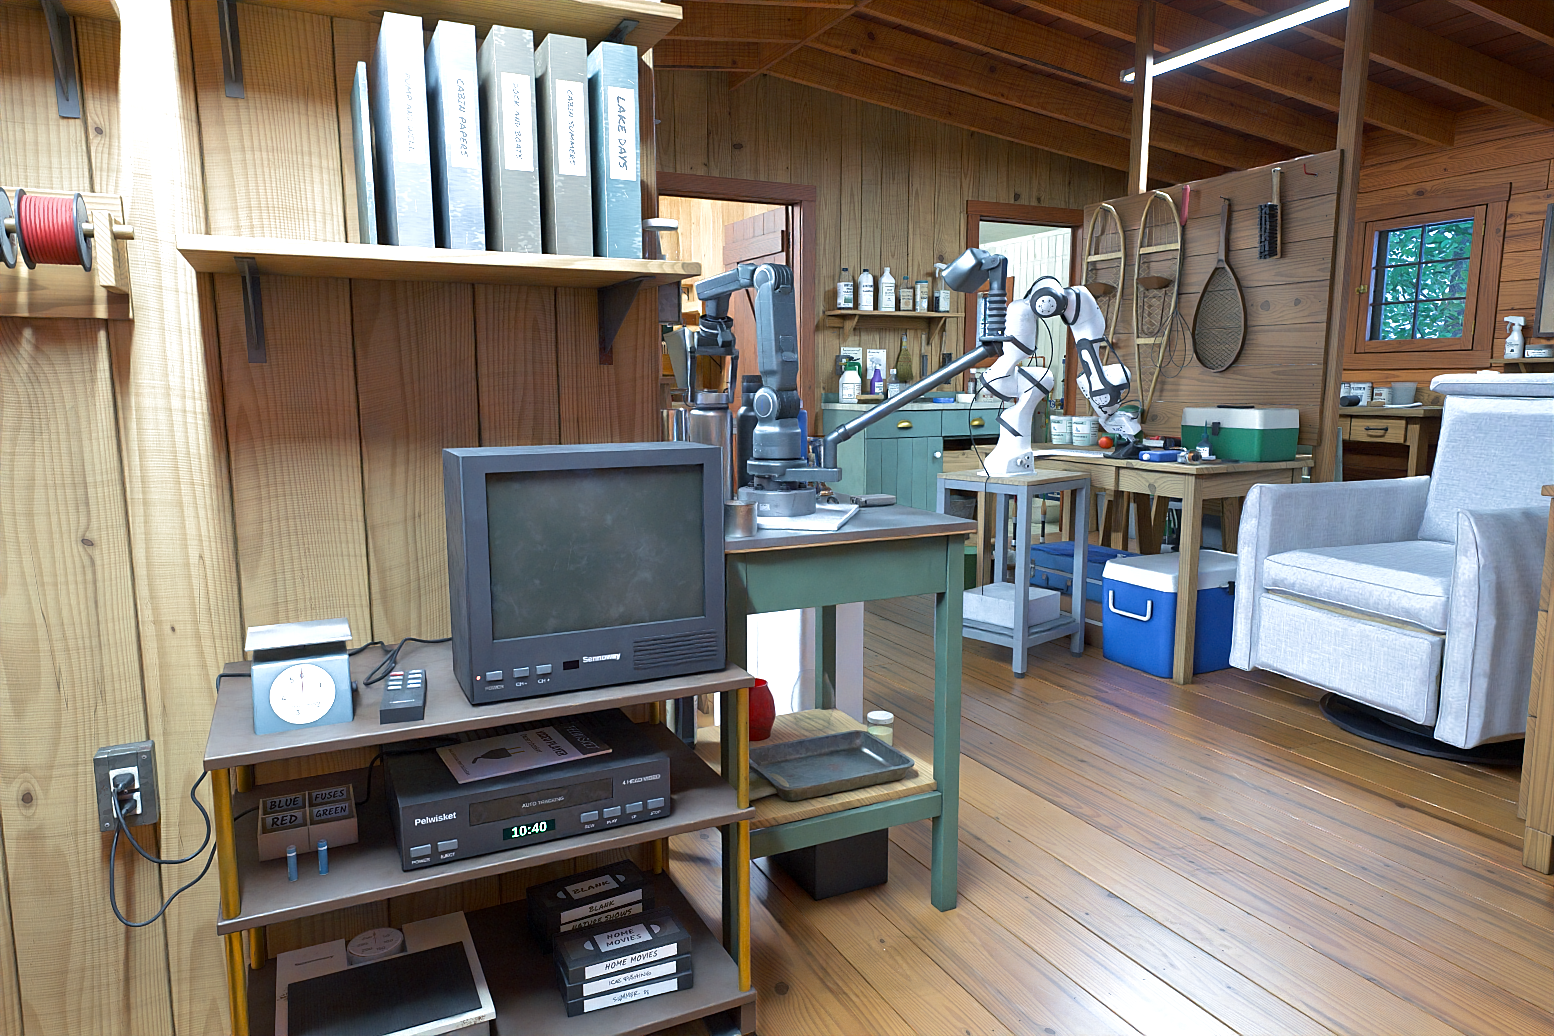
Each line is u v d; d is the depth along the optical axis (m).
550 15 1.484
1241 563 3.125
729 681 1.414
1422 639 2.571
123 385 1.439
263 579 1.550
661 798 1.415
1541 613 2.097
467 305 1.630
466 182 1.358
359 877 1.264
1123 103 5.339
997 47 4.399
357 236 1.547
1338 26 3.990
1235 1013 1.656
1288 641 2.959
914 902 1.999
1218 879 2.093
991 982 1.737
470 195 1.362
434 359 1.618
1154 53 4.693
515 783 1.329
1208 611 3.492
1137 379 4.148
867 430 5.316
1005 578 3.954
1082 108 5.224
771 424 1.837
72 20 1.366
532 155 1.377
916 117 5.762
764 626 2.813
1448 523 3.107
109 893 1.514
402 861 1.268
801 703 2.764
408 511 1.630
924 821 2.362
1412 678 2.590
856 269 5.716
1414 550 3.010
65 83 1.354
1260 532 3.075
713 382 7.156
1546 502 2.848
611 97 1.414
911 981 1.740
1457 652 2.480
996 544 3.939
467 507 1.262
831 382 5.737
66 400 1.412
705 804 1.472
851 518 1.896
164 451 1.471
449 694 1.355
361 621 1.621
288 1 1.435
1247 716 3.090
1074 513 4.543
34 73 1.353
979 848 2.226
